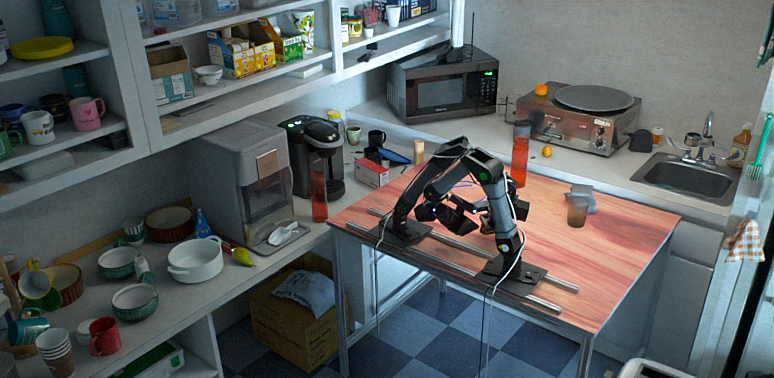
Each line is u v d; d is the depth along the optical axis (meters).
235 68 2.549
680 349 2.773
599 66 3.161
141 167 2.627
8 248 2.292
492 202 2.031
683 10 2.814
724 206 2.476
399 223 2.359
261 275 2.400
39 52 1.926
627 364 1.494
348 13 3.194
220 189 2.491
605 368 2.974
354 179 3.055
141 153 2.259
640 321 2.849
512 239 2.052
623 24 3.006
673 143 2.842
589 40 3.142
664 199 2.542
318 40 2.960
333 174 2.976
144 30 2.274
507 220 2.043
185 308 2.208
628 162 2.850
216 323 3.235
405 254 2.307
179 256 2.447
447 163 2.170
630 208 2.552
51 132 2.040
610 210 2.542
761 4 2.616
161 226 2.697
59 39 2.054
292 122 2.838
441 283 3.475
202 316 2.221
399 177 2.856
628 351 2.966
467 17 3.541
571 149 2.991
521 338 3.173
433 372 2.982
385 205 2.631
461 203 2.251
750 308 2.820
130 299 2.232
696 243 2.539
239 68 2.565
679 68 2.920
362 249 2.941
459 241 2.333
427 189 2.183
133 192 2.632
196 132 2.420
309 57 2.833
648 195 2.580
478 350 3.106
